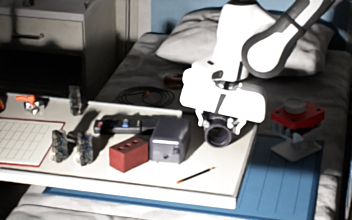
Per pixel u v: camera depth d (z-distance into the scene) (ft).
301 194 7.812
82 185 6.217
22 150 6.614
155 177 6.300
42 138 6.799
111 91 9.830
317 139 8.825
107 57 11.940
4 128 6.947
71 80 11.499
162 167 6.437
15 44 11.009
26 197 7.741
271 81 10.157
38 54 11.773
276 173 8.154
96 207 7.604
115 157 6.352
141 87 9.912
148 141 6.813
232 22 6.238
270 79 10.209
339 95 9.820
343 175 12.428
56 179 6.244
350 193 7.292
